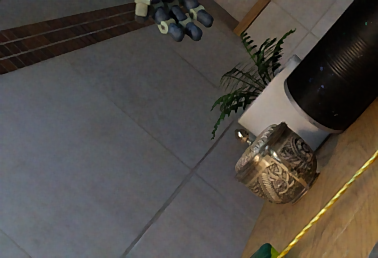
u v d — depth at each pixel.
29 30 0.964
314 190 0.761
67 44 1.021
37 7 1.073
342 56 0.827
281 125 0.797
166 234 0.772
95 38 1.122
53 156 0.740
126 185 0.803
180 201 0.864
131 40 1.240
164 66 1.250
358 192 0.577
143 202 0.797
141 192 0.814
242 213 0.961
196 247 0.794
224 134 1.180
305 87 0.855
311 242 0.584
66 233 0.640
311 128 0.967
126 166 0.842
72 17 1.125
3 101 0.756
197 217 0.859
